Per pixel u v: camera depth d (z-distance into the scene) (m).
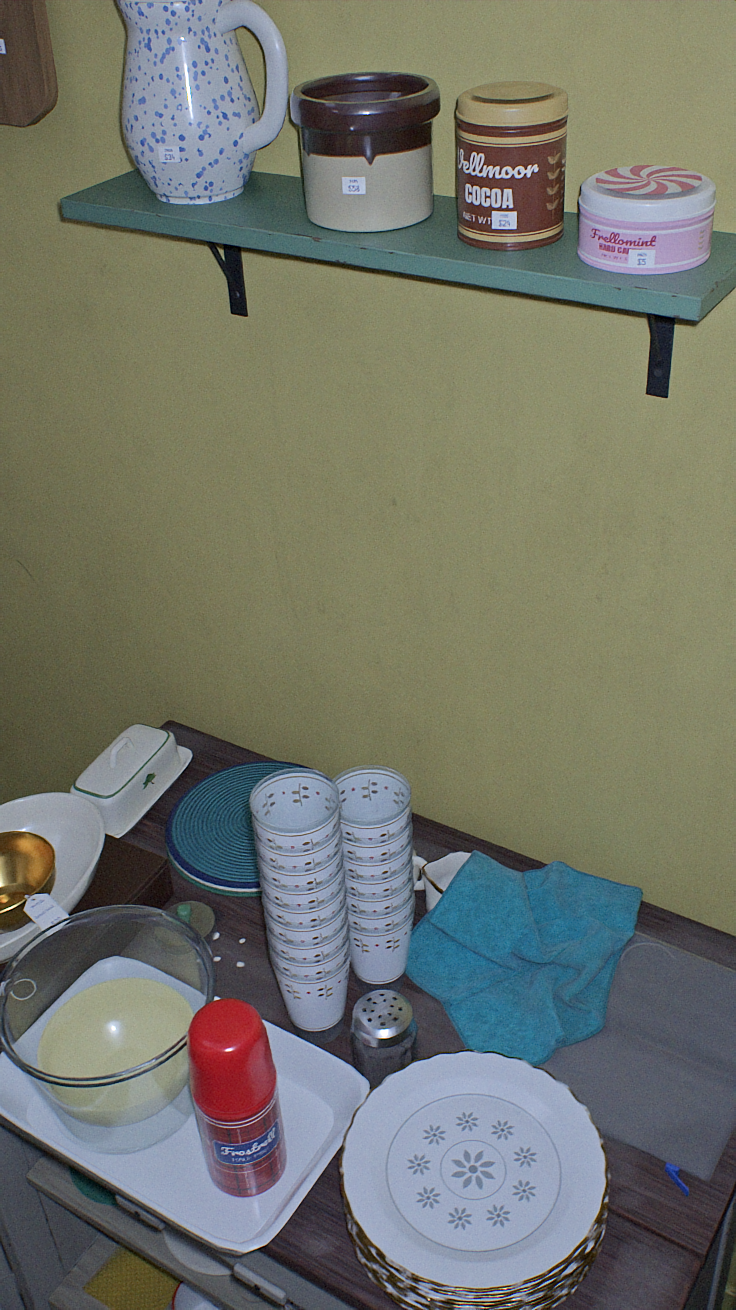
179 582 1.634
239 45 1.131
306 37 1.150
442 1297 1.028
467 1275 1.027
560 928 1.390
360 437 1.353
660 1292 1.083
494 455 1.273
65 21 1.282
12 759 2.092
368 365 1.299
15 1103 1.240
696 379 1.117
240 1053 1.060
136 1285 1.799
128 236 1.383
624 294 0.950
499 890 1.361
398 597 1.442
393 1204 1.089
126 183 1.234
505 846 1.560
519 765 1.476
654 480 1.191
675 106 1.010
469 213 1.024
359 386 1.319
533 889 1.420
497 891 1.360
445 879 1.434
